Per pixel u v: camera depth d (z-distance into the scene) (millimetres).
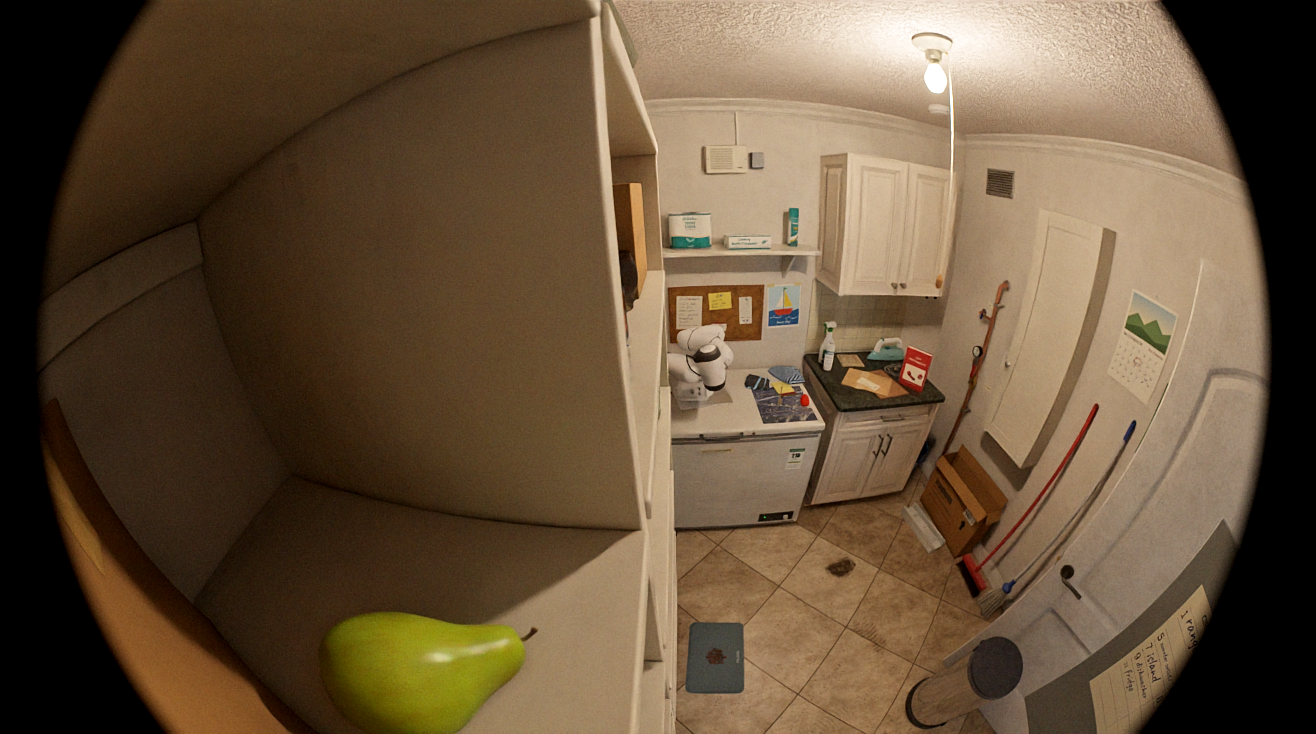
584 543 208
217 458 156
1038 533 1031
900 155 1616
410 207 132
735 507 1968
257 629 96
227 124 56
